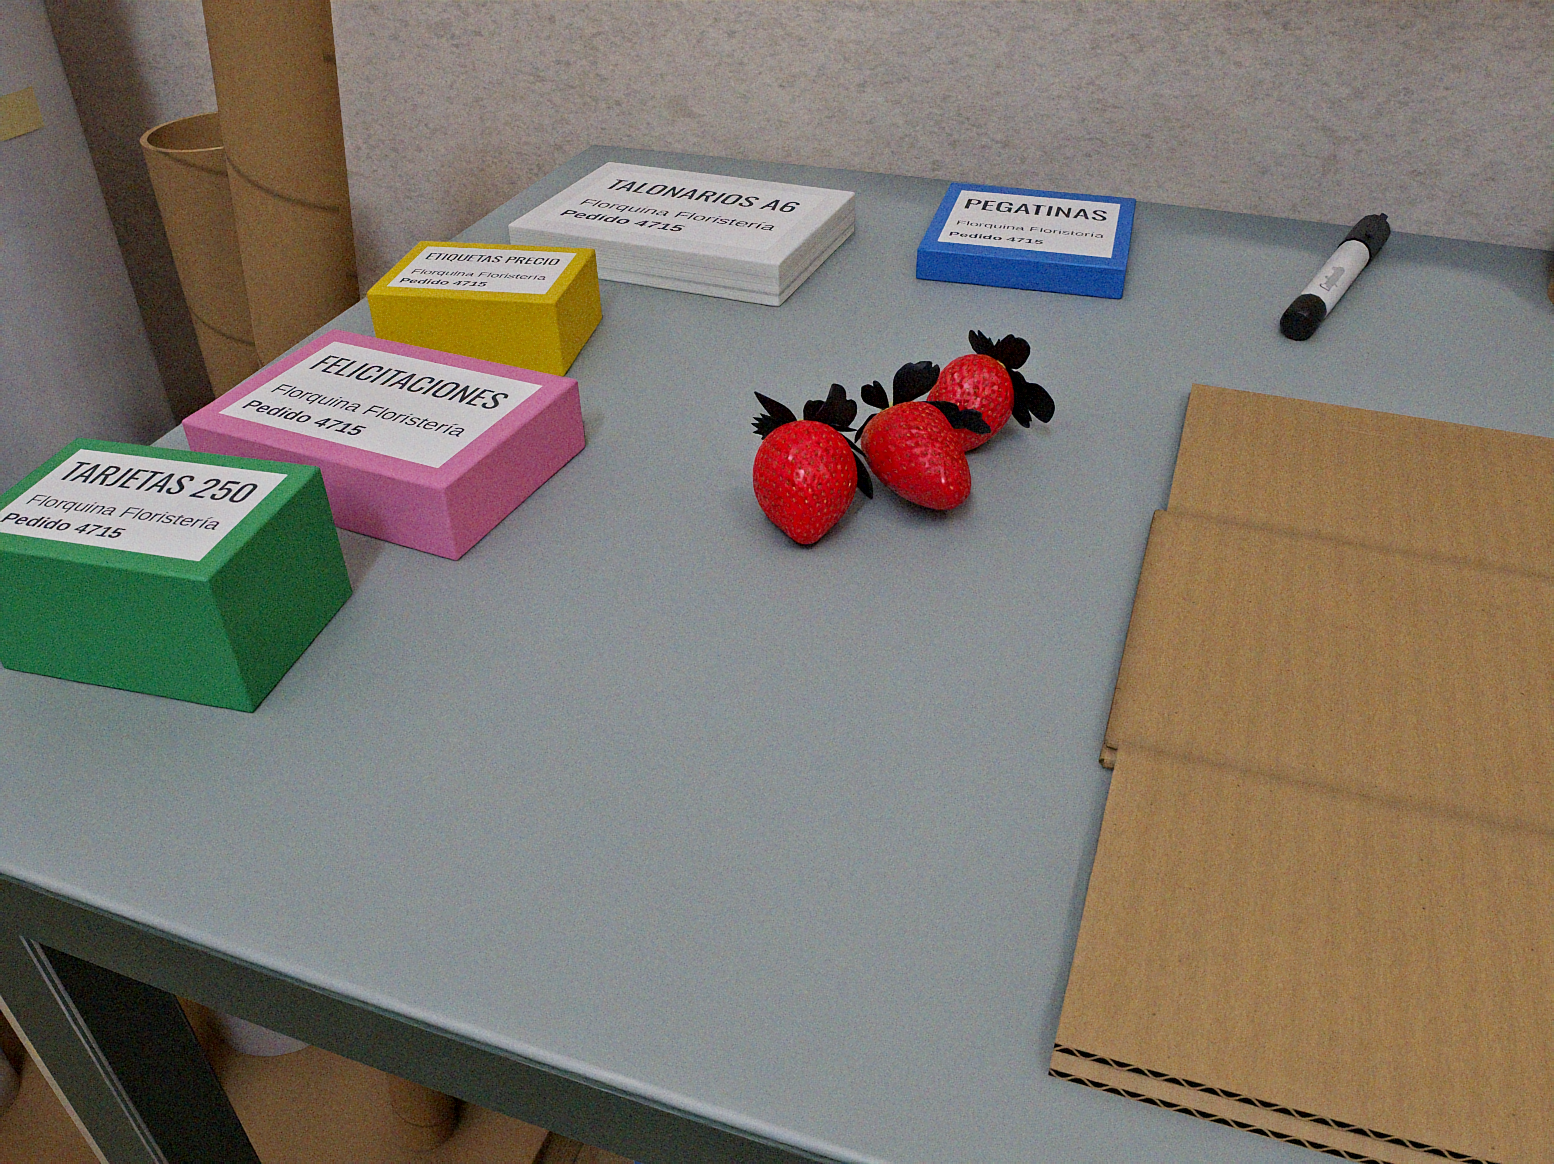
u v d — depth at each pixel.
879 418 0.448
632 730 0.368
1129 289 0.613
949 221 0.645
